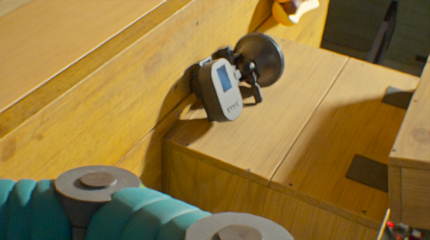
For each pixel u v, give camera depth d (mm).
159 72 558
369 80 744
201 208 643
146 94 548
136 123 549
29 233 90
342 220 555
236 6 690
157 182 643
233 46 726
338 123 660
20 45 478
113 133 514
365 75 754
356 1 3850
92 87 458
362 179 581
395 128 661
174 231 83
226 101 612
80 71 452
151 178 624
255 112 666
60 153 446
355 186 574
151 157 606
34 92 424
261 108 673
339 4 3917
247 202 604
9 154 390
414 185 497
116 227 87
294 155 607
